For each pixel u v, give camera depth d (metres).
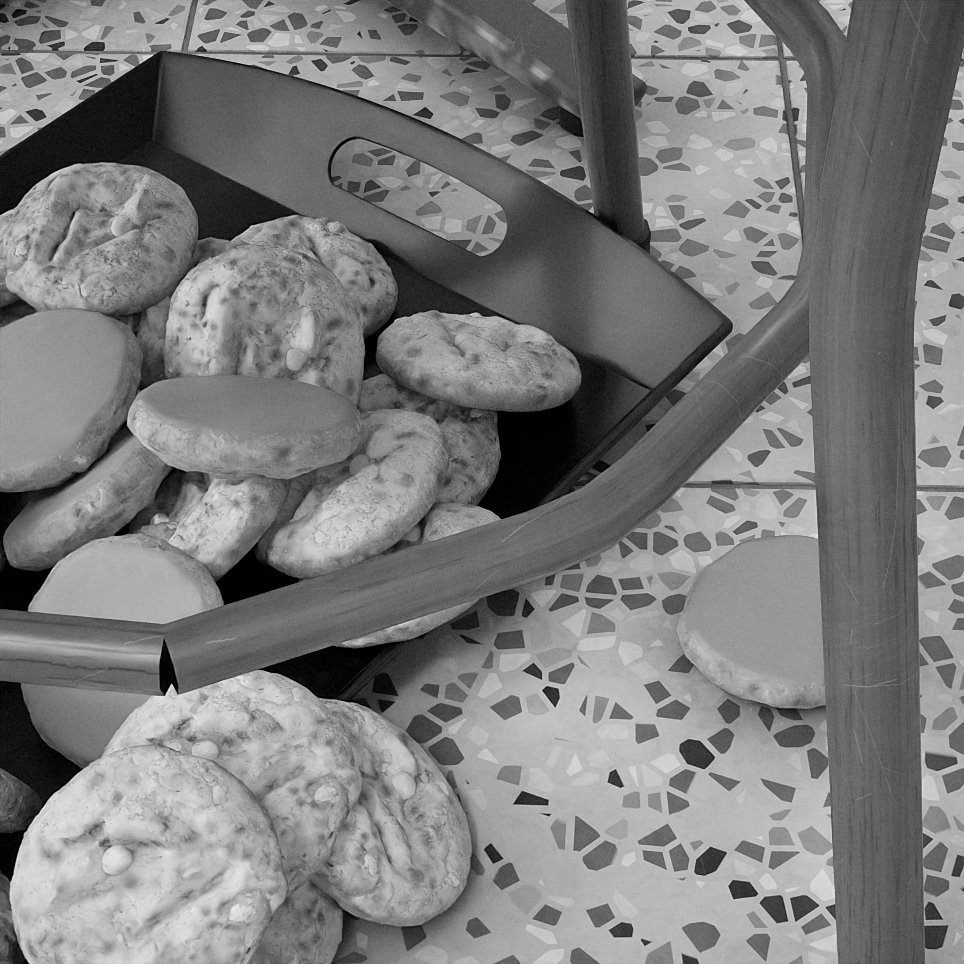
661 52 1.078
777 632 0.774
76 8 1.107
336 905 0.703
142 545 0.749
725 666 0.764
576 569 0.832
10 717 0.777
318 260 0.925
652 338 0.900
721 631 0.775
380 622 0.484
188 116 1.014
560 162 1.015
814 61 0.628
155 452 0.757
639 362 0.902
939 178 1.005
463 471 0.841
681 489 0.862
